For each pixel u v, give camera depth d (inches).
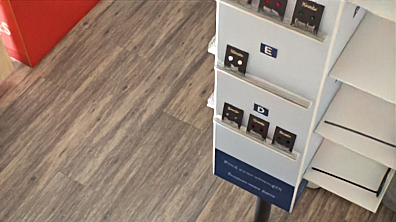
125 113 96.39
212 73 101.29
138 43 105.43
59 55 103.83
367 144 42.63
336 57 38.52
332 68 38.54
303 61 37.69
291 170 47.41
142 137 93.62
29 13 95.28
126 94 98.69
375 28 40.63
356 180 48.14
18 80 100.54
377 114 44.19
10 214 85.83
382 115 44.13
